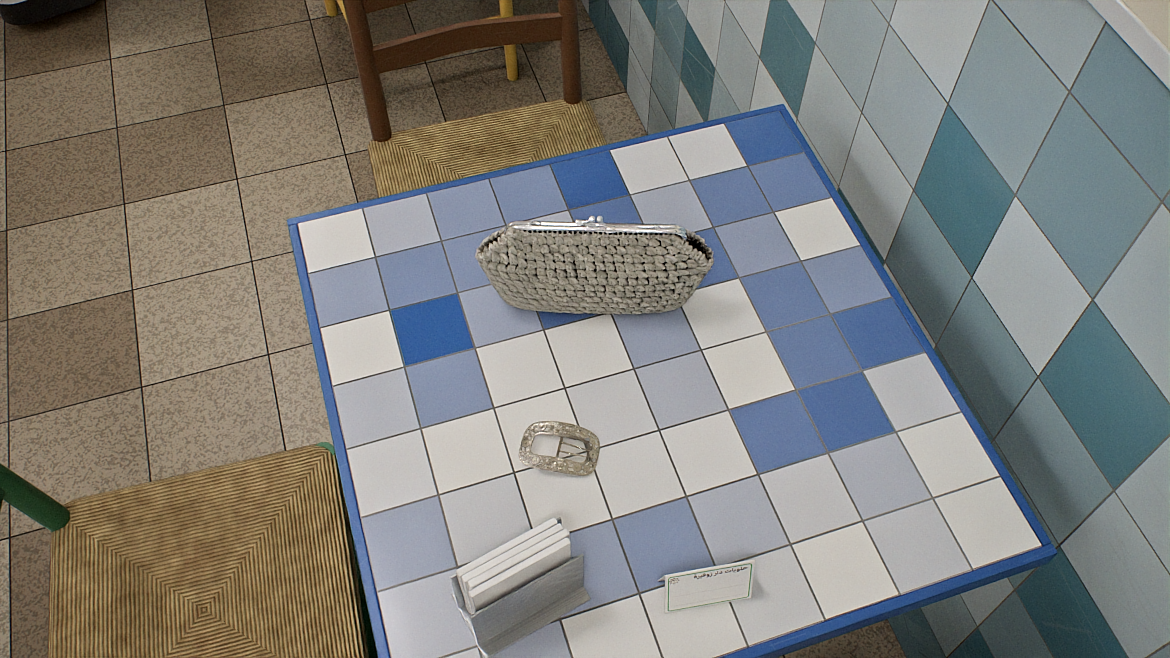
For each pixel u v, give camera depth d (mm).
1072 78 992
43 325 2089
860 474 1107
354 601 1321
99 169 2331
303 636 1291
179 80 2500
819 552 1056
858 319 1223
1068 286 1077
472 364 1178
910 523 1076
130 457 1924
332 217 1299
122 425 1962
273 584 1331
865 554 1056
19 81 2488
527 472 1102
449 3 2679
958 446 1129
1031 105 1060
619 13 2392
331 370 1171
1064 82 1004
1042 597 1279
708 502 1086
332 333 1199
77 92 2470
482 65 2548
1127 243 977
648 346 1196
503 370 1175
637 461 1112
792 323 1218
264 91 2483
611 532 1065
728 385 1168
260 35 2597
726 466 1110
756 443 1127
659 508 1081
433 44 1688
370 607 1017
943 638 1580
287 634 1294
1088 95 977
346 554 1355
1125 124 940
